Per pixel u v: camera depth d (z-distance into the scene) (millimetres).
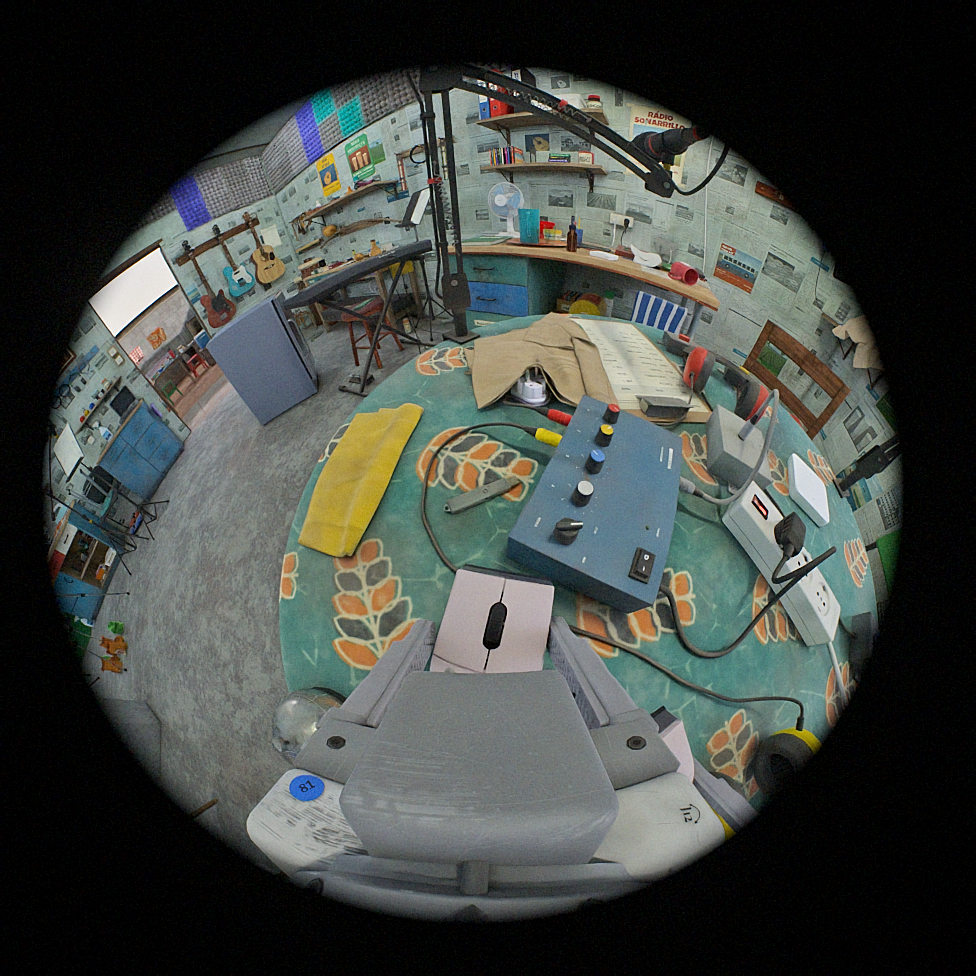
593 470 208
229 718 618
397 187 1112
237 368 1218
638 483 202
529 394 317
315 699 145
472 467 289
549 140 560
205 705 626
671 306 697
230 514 1244
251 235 1382
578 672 84
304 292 823
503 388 319
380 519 267
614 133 102
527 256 861
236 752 523
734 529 204
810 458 238
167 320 2760
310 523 268
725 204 394
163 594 959
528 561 211
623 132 359
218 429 1818
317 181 1089
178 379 3804
